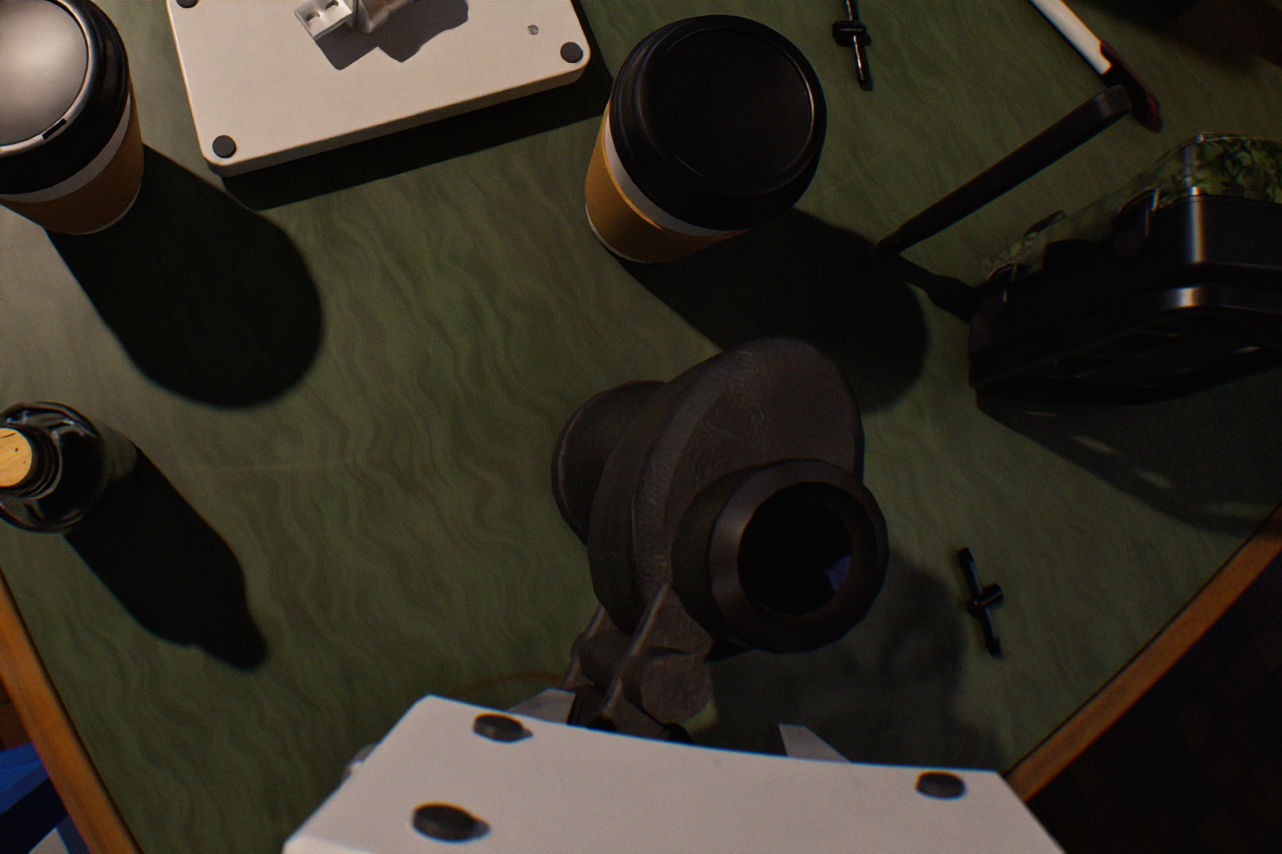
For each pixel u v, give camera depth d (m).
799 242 0.398
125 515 0.345
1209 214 0.256
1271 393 0.367
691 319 0.384
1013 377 0.364
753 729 0.317
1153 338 0.293
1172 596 0.330
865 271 0.393
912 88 0.429
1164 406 0.367
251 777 0.307
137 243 0.389
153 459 0.355
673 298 0.387
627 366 0.376
